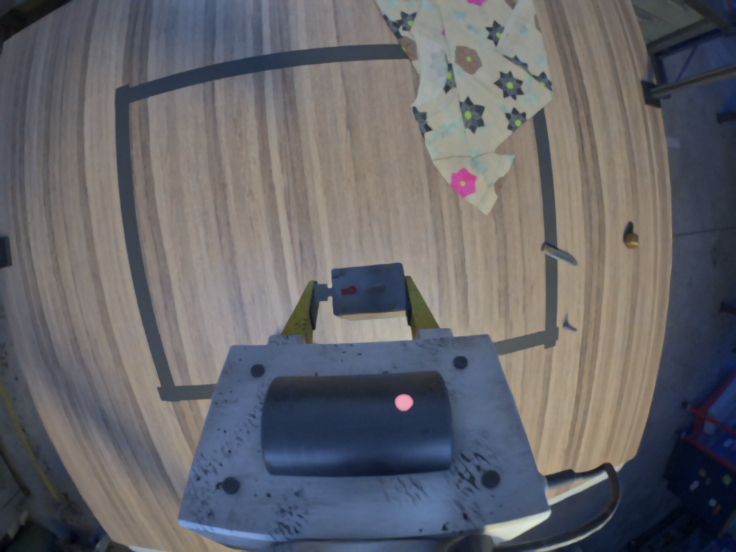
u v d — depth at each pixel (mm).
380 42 449
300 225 477
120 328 460
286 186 466
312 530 78
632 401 634
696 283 1662
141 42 393
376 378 109
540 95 490
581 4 474
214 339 484
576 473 102
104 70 390
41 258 419
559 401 591
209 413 112
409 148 480
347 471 92
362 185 480
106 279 446
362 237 491
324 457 91
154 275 457
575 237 539
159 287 461
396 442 91
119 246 442
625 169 537
